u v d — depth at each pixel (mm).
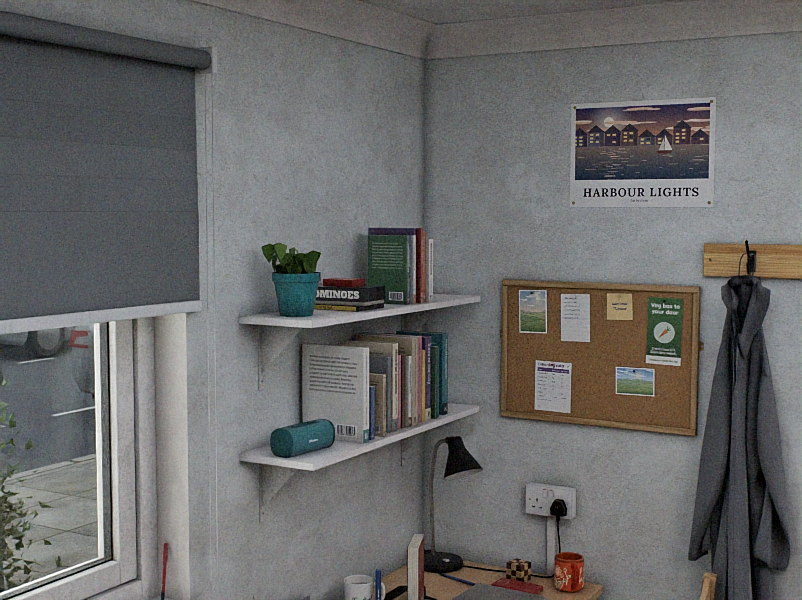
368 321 3207
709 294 3042
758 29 2924
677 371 3090
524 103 3277
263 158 2739
